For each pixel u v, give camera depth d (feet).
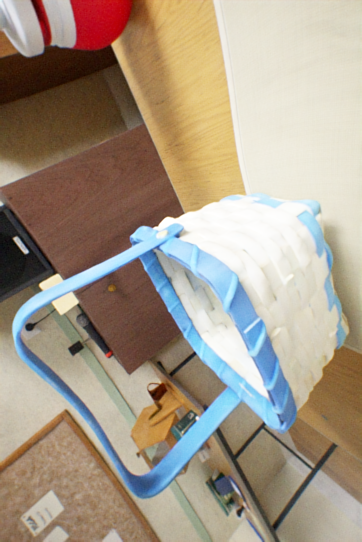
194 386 7.151
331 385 1.275
